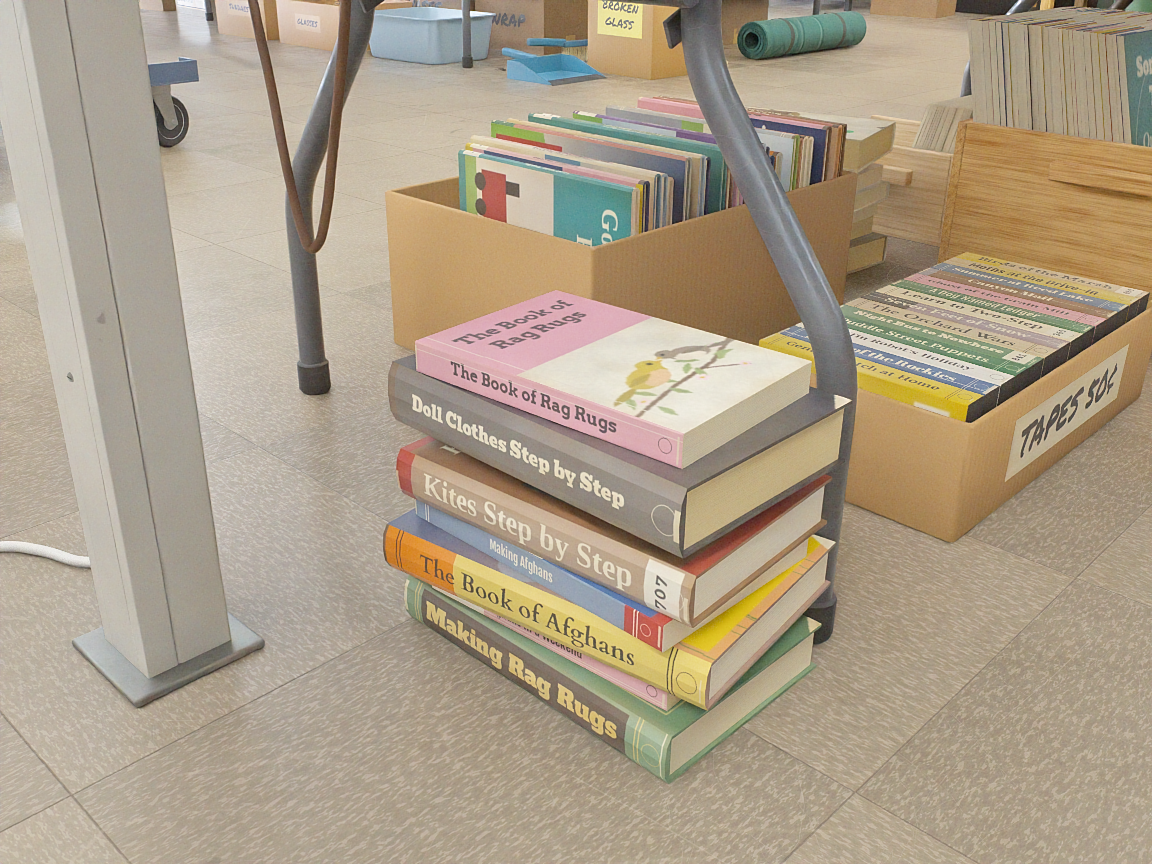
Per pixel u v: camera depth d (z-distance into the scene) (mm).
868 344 938
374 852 577
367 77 3067
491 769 634
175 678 695
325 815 600
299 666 717
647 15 3013
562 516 627
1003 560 840
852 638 750
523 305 725
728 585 612
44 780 622
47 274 609
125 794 613
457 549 689
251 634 737
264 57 561
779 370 629
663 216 1073
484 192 1178
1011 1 4934
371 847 581
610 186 1052
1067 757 646
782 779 628
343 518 888
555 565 641
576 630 636
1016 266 1145
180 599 694
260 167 2036
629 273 1025
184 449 664
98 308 599
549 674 667
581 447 587
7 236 1612
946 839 589
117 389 621
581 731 663
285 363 1182
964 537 870
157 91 2117
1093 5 5123
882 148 1479
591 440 590
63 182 566
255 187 1895
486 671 714
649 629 597
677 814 604
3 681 700
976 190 1413
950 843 586
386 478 950
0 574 810
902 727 669
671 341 668
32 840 582
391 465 972
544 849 580
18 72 556
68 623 756
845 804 611
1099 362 989
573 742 655
